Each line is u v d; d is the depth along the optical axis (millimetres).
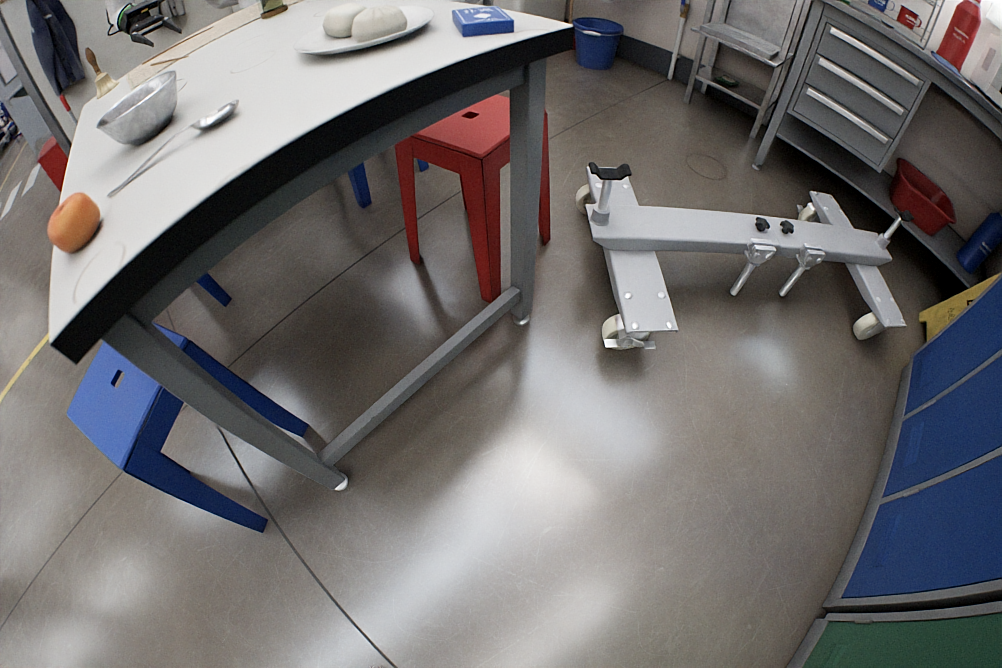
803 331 1052
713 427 917
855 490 791
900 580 451
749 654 624
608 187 893
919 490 565
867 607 498
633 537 797
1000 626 161
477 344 1051
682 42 1736
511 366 1017
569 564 774
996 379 447
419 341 1059
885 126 905
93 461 849
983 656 157
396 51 404
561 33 448
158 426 507
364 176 1257
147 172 313
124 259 242
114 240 257
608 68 1952
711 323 1071
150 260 260
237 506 710
